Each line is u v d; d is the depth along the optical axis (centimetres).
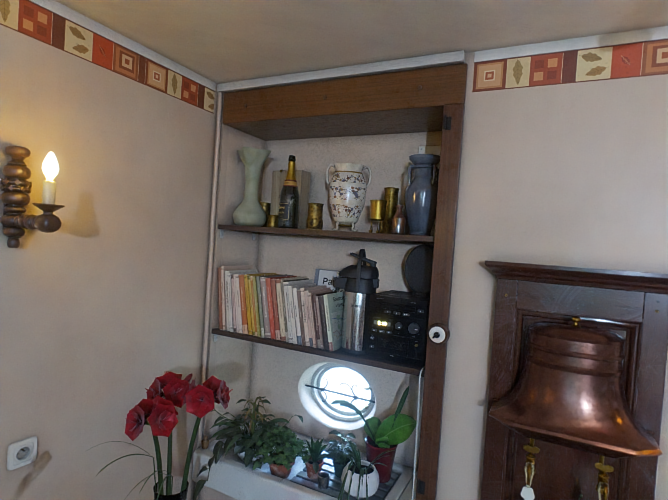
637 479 120.4
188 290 186.2
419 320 155.8
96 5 130.7
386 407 191.6
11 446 126.9
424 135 184.8
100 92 144.6
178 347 183.4
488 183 142.5
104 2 128.6
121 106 151.8
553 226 133.8
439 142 181.9
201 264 192.0
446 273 146.5
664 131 121.4
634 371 121.3
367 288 166.9
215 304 197.6
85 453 148.9
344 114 166.4
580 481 128.3
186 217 182.3
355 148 199.4
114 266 153.8
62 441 141.3
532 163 136.6
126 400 162.1
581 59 130.7
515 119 139.0
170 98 170.5
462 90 145.4
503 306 136.5
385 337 161.6
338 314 177.7
